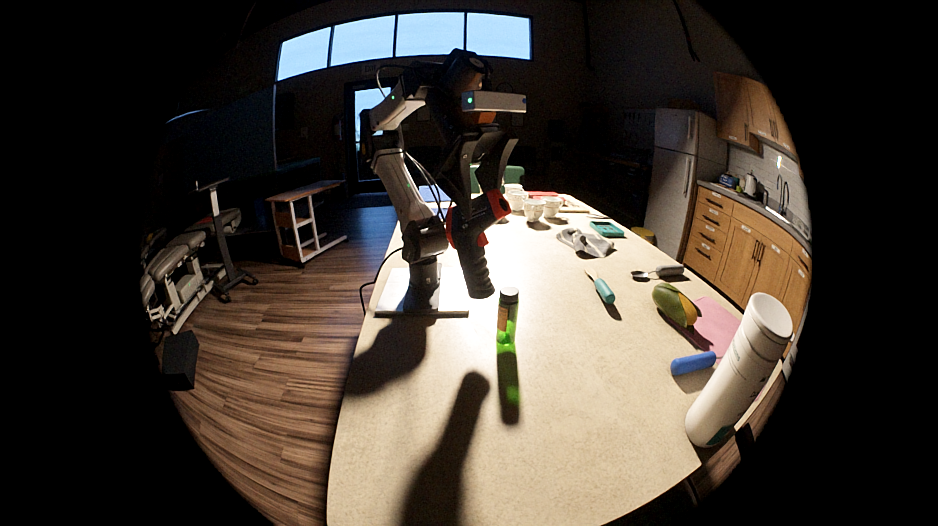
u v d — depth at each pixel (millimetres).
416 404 349
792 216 1012
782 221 943
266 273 2161
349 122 4475
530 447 287
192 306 1390
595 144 4338
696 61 1833
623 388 359
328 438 889
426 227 535
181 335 985
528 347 461
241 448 644
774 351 134
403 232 559
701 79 1897
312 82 3882
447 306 556
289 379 1147
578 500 206
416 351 449
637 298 588
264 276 2108
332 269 2285
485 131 351
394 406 342
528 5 3760
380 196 4803
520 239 916
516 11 3814
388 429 306
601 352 439
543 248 851
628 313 537
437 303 547
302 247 2545
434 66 375
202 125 1800
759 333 164
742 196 1508
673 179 2177
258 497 414
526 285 651
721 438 191
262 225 2762
